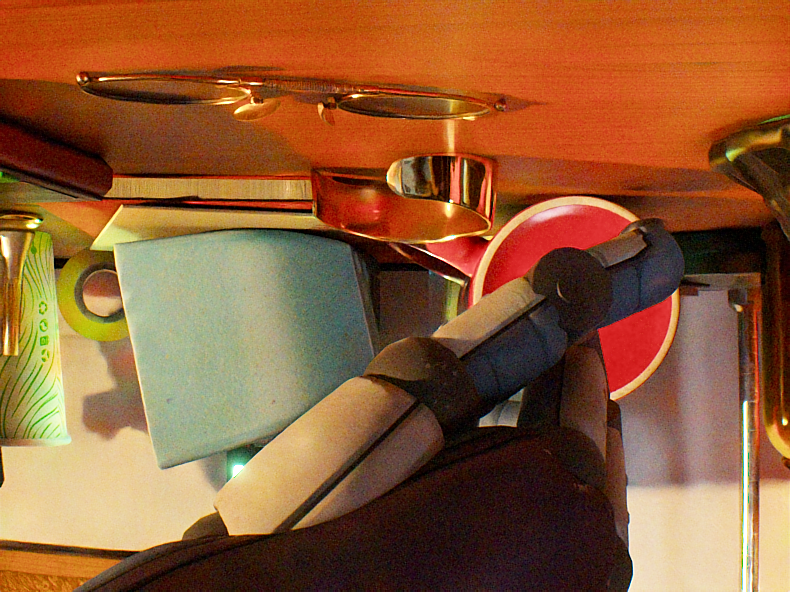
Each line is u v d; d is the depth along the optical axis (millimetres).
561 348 170
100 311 778
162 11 207
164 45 229
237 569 136
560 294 171
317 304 418
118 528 744
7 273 500
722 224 514
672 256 177
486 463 149
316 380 410
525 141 320
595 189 408
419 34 218
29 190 333
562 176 380
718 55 225
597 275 173
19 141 304
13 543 754
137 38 225
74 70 251
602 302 171
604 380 182
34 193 339
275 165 367
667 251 178
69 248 671
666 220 499
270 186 388
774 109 273
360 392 159
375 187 384
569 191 414
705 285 570
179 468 745
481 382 163
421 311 739
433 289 679
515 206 455
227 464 605
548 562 143
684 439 689
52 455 763
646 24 206
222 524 149
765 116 281
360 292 424
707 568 669
